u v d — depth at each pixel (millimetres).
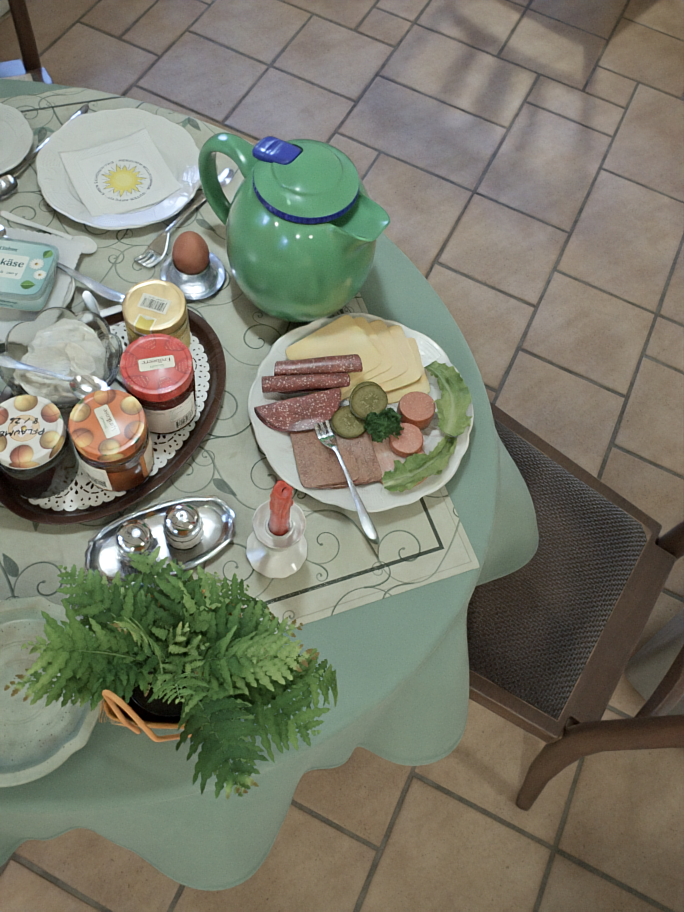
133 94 2187
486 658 1083
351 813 1405
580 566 1154
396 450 872
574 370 1903
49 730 716
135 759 721
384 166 2155
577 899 1379
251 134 2161
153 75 2230
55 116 1082
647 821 1449
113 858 1337
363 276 894
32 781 705
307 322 964
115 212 1002
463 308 1956
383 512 858
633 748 930
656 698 940
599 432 1828
